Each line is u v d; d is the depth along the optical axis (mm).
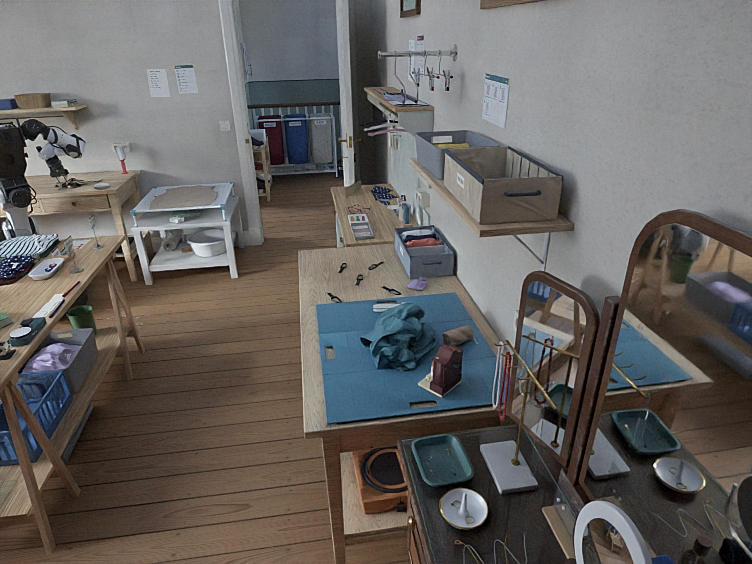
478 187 1182
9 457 1964
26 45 3674
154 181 4246
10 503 1812
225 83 4001
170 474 2189
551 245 1322
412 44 2653
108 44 3756
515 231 1180
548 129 1284
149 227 3697
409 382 1518
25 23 3613
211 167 4269
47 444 1887
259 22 7083
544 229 1190
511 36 1451
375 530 1702
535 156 1369
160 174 4229
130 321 2890
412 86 2743
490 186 1156
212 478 2166
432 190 2505
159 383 2776
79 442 2371
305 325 1850
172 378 2815
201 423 2480
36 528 1946
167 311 3515
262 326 3310
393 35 3137
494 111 1623
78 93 3867
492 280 1777
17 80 3763
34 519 1803
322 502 2045
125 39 3759
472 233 1951
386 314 1766
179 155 4186
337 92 7657
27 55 3703
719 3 732
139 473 2196
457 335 1672
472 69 1795
